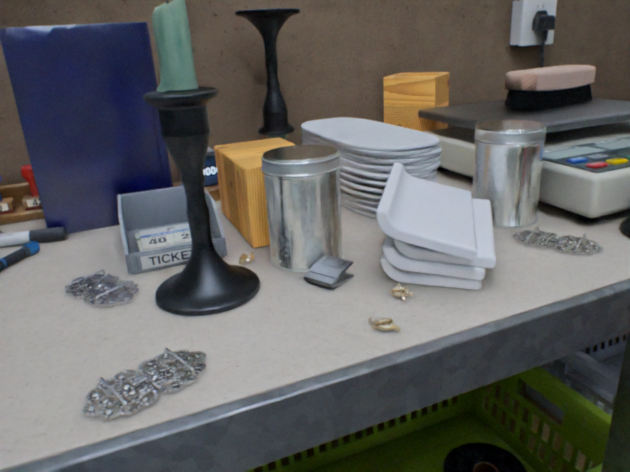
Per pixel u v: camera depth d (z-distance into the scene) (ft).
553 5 3.339
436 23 3.171
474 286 1.474
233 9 2.682
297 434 1.133
